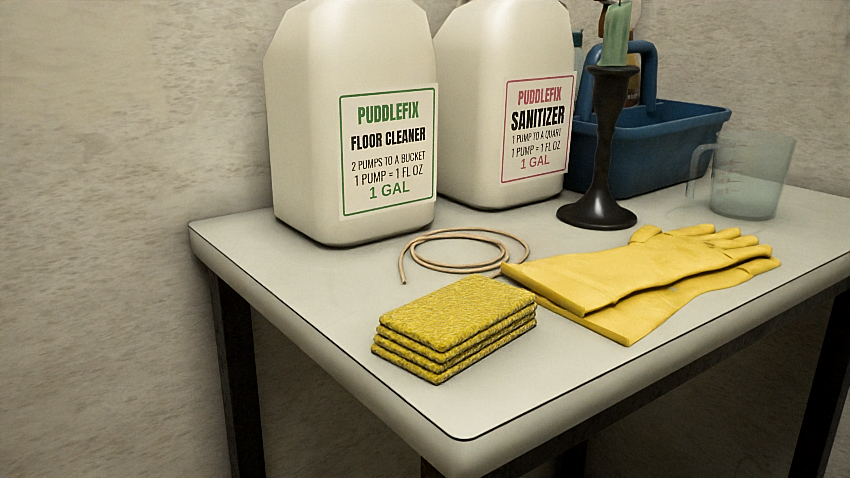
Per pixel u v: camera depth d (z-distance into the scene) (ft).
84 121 2.184
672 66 3.566
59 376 2.378
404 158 2.247
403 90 2.162
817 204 2.786
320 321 1.741
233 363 2.581
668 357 1.687
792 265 2.140
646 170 2.816
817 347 3.253
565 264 1.997
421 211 2.366
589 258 2.066
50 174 2.169
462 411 1.367
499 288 1.714
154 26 2.228
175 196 2.442
